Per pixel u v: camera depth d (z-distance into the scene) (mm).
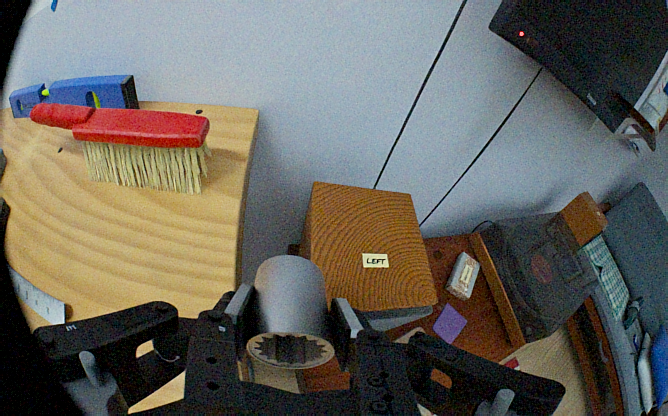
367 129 359
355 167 415
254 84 257
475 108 378
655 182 1110
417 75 308
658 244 886
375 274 237
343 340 77
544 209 939
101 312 59
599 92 291
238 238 171
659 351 369
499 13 186
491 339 437
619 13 173
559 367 889
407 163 442
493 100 373
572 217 676
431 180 503
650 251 926
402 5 231
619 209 1246
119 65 154
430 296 238
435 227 700
